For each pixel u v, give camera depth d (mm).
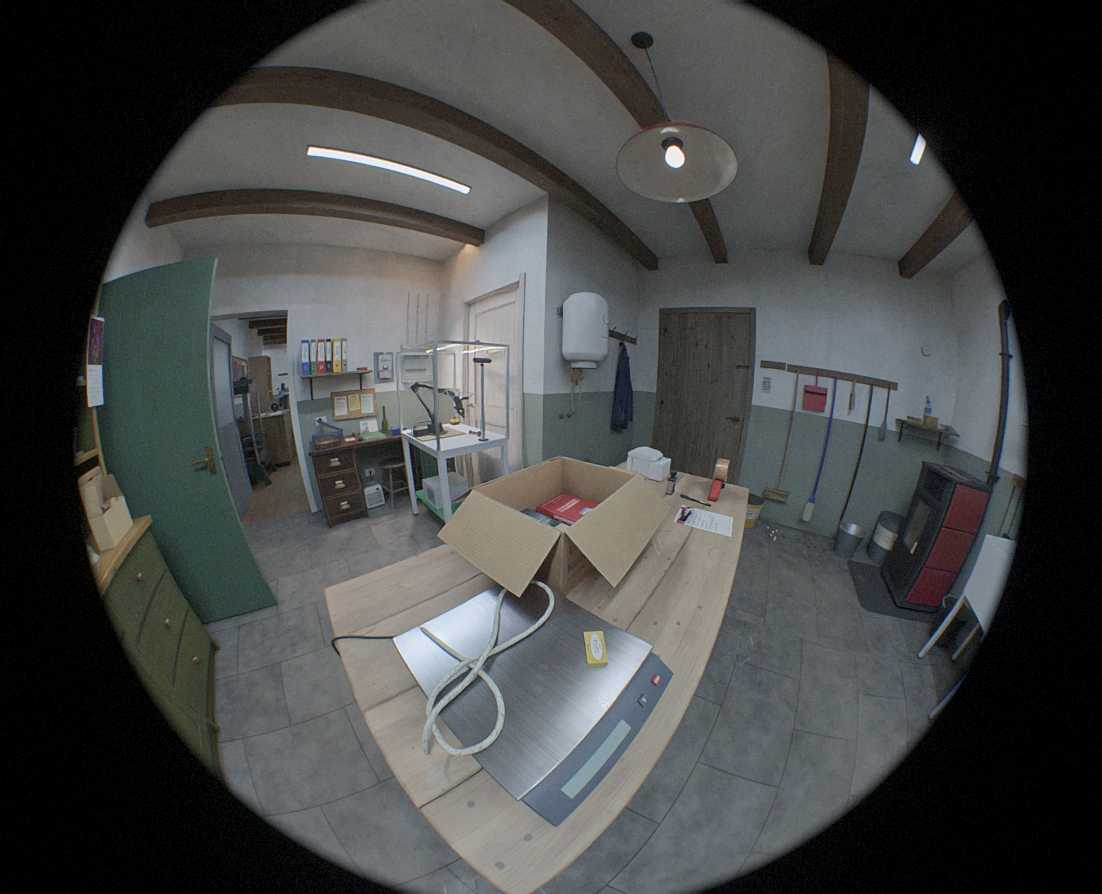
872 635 605
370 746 457
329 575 1360
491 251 2048
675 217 1652
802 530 1900
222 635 534
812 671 637
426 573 568
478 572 596
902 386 1054
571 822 104
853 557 1312
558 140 960
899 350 1017
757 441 2196
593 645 328
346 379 2230
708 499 976
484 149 901
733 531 740
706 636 385
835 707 384
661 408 2881
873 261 972
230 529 768
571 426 2219
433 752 184
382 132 681
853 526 1420
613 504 593
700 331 2411
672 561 633
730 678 796
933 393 792
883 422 1226
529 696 254
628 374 2614
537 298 1784
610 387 2593
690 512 882
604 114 731
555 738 195
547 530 483
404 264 2374
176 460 506
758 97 335
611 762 174
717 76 319
